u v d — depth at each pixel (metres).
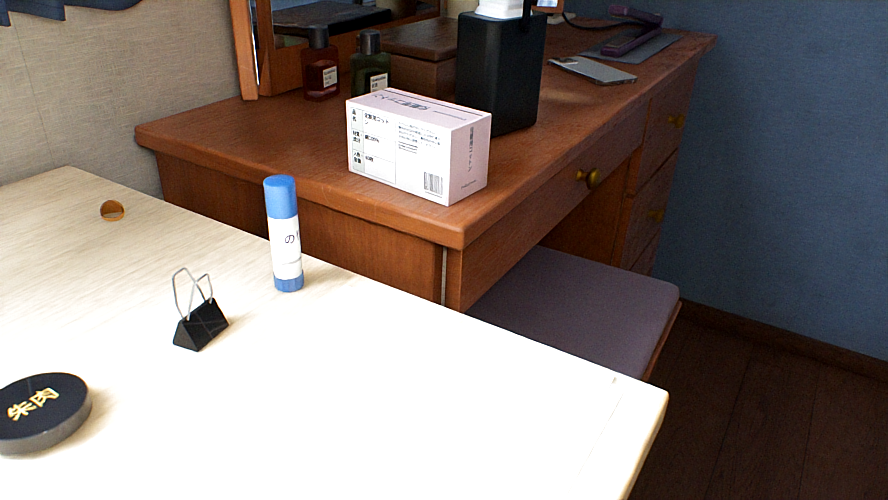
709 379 1.520
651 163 1.223
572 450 0.360
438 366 0.419
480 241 0.641
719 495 1.229
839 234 1.452
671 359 1.580
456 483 0.338
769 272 1.569
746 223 1.550
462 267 0.622
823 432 1.381
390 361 0.421
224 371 0.411
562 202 0.828
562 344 0.902
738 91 1.443
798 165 1.439
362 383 0.402
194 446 0.354
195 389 0.396
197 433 0.362
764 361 1.585
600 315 0.966
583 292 1.019
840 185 1.411
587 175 0.842
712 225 1.596
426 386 0.402
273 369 0.411
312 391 0.395
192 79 0.808
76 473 0.338
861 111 1.335
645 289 1.032
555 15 1.427
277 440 0.359
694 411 1.425
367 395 0.393
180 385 0.398
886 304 1.459
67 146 0.697
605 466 0.353
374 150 0.613
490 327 0.460
